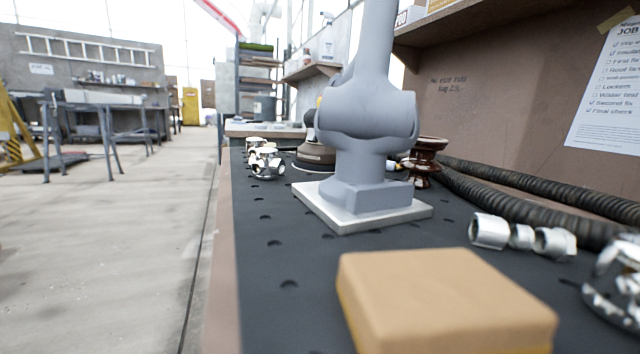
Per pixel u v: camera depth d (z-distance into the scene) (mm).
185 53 10163
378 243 232
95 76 5133
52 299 1195
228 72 3663
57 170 3138
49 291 1242
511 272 199
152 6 9399
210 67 10615
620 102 387
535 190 427
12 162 3097
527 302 126
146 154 4473
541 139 483
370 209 267
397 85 1458
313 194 312
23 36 4756
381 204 272
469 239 248
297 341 128
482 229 226
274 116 2042
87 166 3472
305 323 139
